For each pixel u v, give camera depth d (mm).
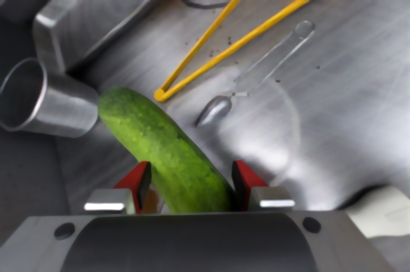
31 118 247
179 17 309
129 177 109
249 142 232
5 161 284
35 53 456
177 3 317
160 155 128
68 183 326
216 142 246
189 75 263
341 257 63
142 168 120
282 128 221
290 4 225
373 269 60
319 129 208
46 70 258
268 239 53
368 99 197
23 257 61
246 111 240
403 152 180
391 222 148
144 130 133
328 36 223
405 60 193
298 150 211
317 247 66
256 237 53
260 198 88
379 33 205
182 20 306
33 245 64
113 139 309
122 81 327
